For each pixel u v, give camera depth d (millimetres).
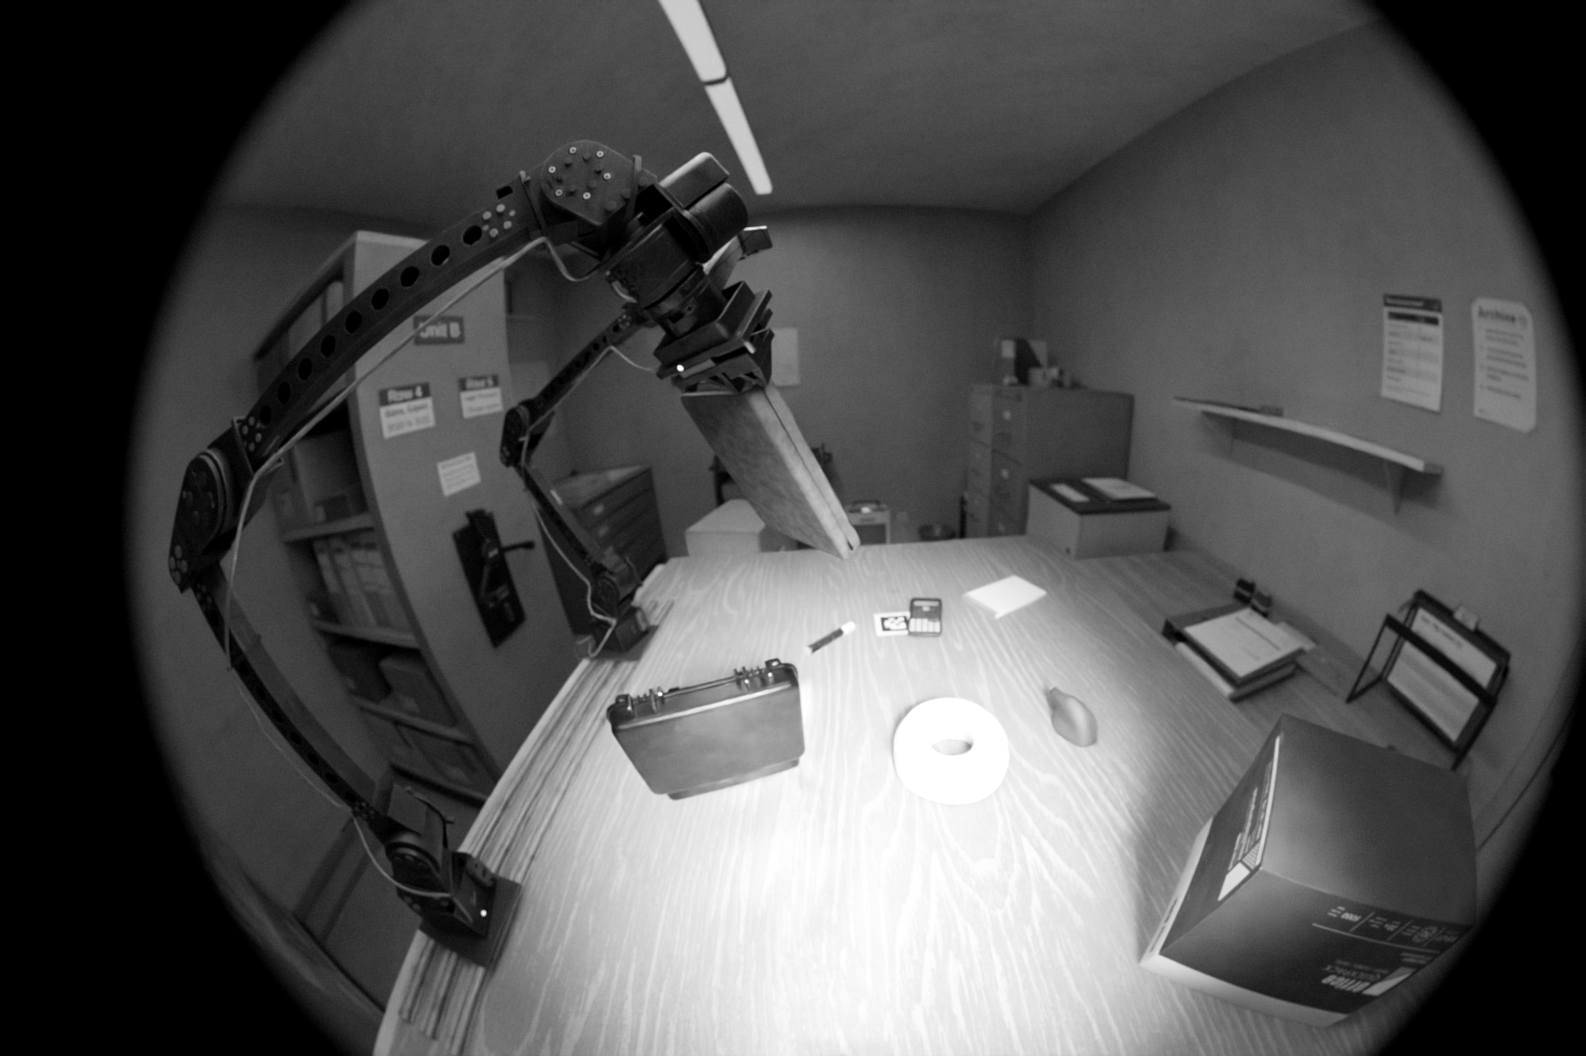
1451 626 316
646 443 3079
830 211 2551
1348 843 130
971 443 2784
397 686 878
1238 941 161
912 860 438
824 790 551
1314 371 804
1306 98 349
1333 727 516
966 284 2774
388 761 1037
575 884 360
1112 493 1588
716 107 1144
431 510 847
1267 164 668
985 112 1315
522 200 185
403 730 955
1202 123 842
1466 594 307
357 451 594
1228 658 730
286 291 466
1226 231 996
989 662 811
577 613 2372
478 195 1211
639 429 3037
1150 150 1200
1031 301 2821
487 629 1045
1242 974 148
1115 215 1636
